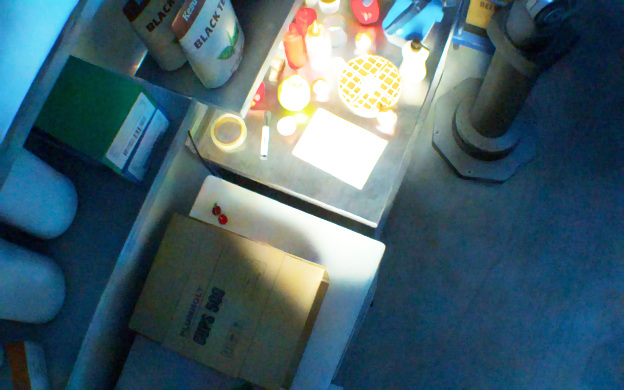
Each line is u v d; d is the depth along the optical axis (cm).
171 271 130.4
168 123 86.9
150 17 98.9
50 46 51.4
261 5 119.1
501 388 214.3
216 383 142.2
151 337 126.5
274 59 157.2
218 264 129.9
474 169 234.7
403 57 162.6
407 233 234.6
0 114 51.3
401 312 226.2
